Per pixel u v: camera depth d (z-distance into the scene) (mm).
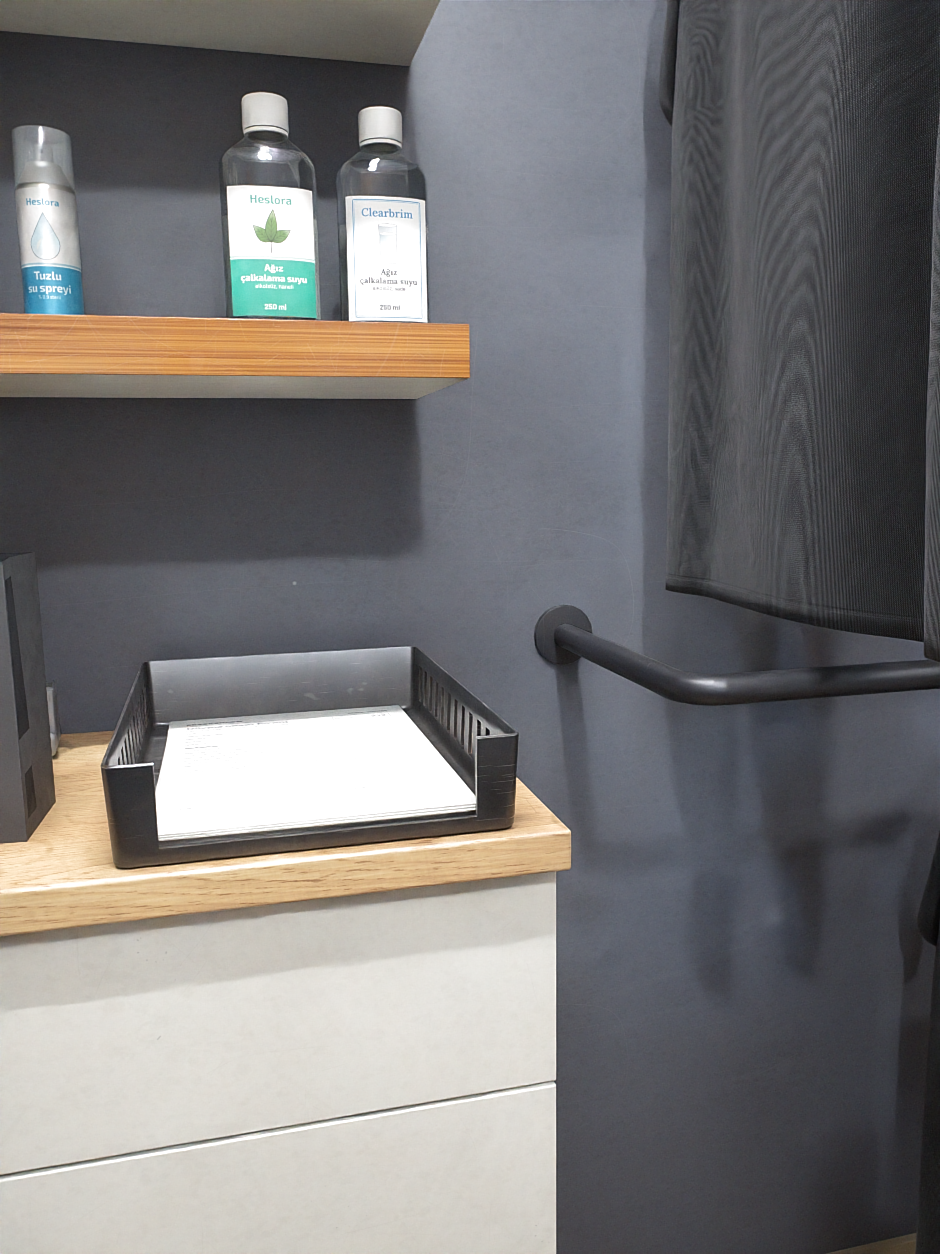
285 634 960
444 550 987
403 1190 664
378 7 794
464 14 916
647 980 1118
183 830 615
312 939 622
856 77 655
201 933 604
